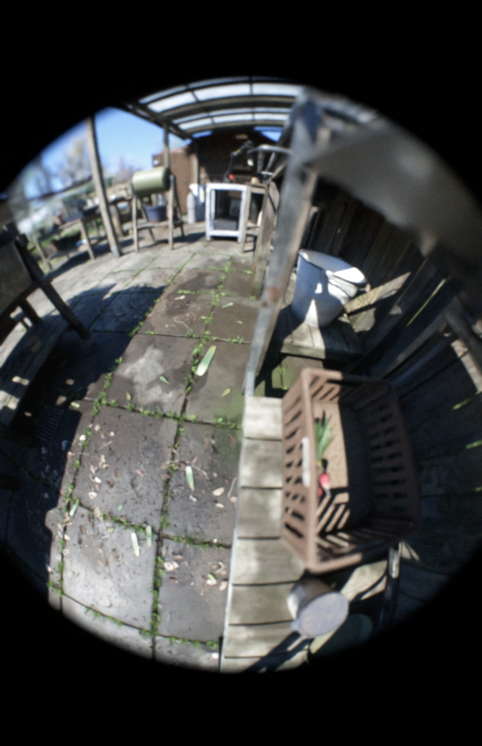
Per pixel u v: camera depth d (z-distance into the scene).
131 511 0.437
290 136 0.187
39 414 0.553
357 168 0.067
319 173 0.126
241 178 2.886
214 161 2.480
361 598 0.176
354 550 0.270
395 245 0.477
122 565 0.314
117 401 0.666
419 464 0.358
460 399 0.261
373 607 0.146
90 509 0.407
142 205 1.380
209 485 0.537
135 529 0.405
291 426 0.393
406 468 0.270
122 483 0.490
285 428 0.434
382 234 0.538
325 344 0.631
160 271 1.353
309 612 0.137
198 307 1.063
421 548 0.210
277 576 0.244
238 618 0.171
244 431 0.457
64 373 0.699
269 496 0.362
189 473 0.547
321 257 0.621
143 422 0.632
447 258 0.100
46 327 0.675
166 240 1.966
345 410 0.502
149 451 0.574
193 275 1.320
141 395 0.697
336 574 0.236
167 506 0.475
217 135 1.862
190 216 2.696
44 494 0.368
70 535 0.318
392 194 0.074
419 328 0.427
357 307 0.820
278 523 0.324
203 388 0.747
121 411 0.643
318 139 0.127
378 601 0.155
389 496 0.379
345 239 0.742
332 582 0.223
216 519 0.471
